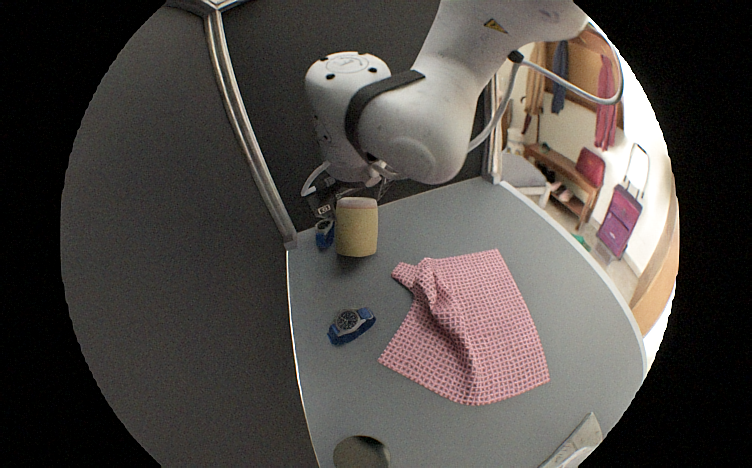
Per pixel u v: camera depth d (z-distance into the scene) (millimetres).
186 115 182
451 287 376
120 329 57
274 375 234
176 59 133
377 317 363
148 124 110
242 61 287
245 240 306
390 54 360
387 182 360
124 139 79
